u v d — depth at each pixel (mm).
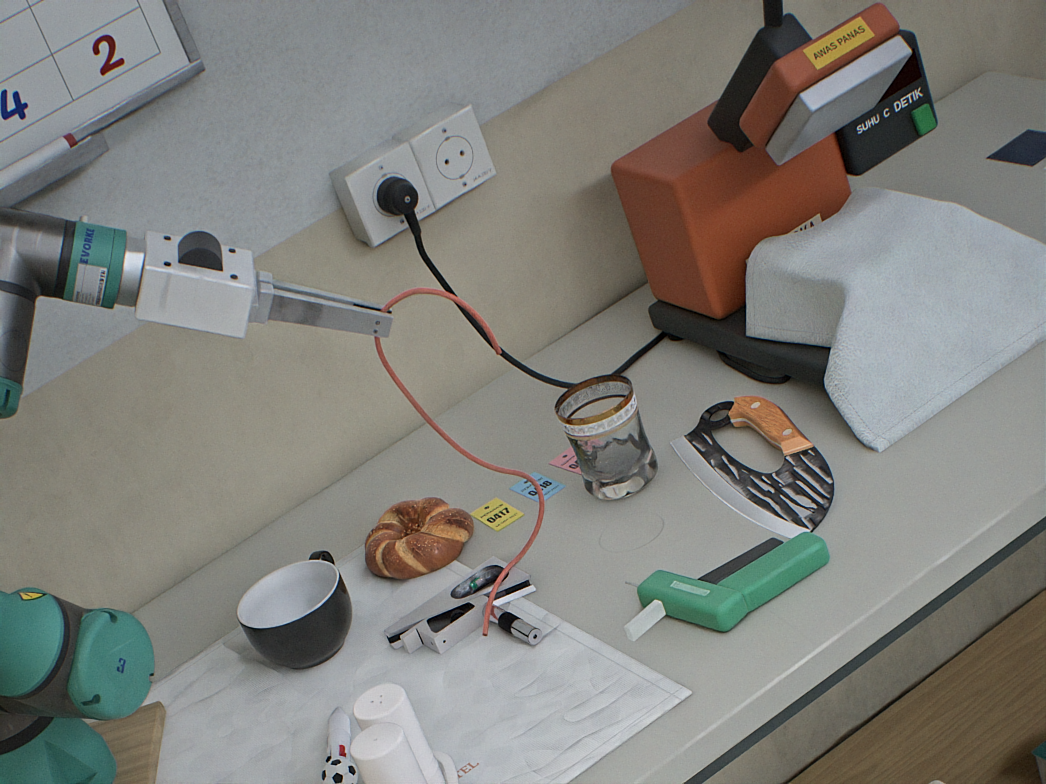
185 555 2290
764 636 1875
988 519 1902
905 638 2901
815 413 2133
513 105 2315
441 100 2268
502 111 2311
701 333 2268
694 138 2223
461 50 2260
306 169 2213
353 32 2188
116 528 2237
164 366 2204
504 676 1952
